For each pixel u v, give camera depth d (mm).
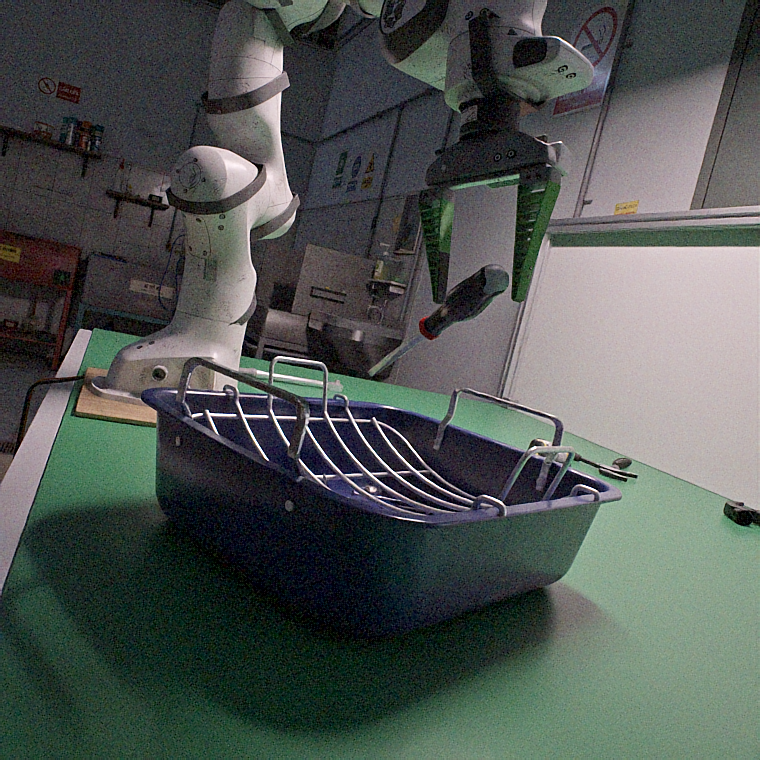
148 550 508
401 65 677
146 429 856
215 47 985
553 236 2119
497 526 478
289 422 718
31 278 4503
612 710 434
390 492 661
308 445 744
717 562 861
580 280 1960
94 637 380
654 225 1674
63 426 783
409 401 1745
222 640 408
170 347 972
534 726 395
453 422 1553
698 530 1022
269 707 355
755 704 489
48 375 4470
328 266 3710
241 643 410
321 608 424
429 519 398
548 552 561
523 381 2124
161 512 590
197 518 507
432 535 420
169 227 5281
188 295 989
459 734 370
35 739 294
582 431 1828
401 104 3978
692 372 1529
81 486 607
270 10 952
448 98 623
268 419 675
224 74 971
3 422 3206
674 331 1601
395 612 425
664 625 602
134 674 356
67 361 1206
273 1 936
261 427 690
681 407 1539
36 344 5062
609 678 477
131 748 302
